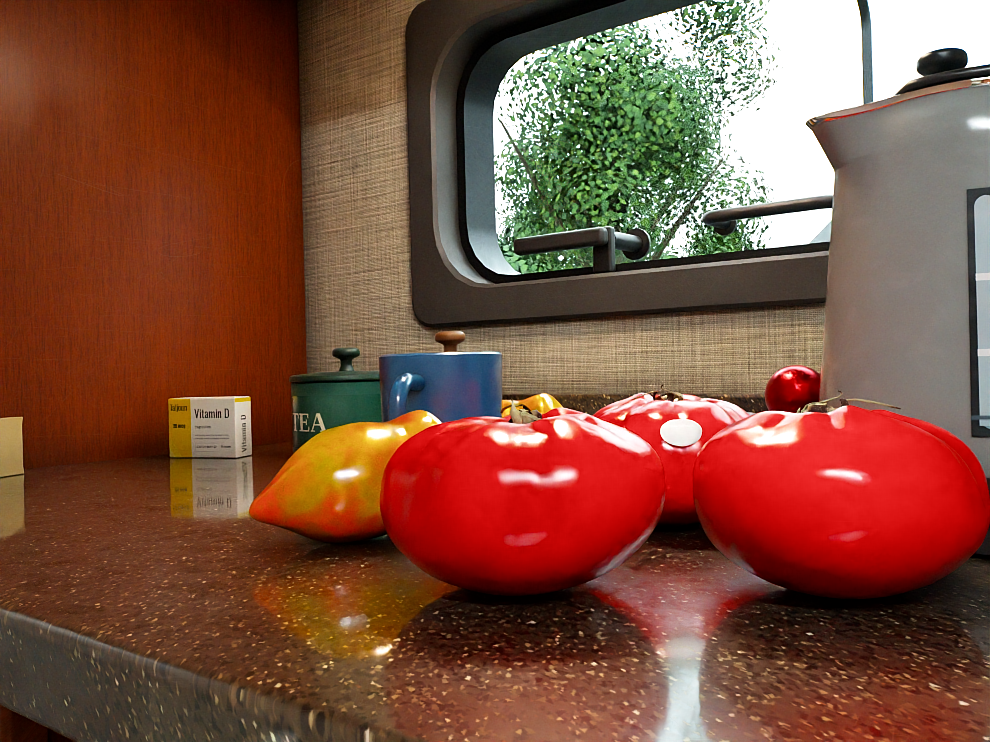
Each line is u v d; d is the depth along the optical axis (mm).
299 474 422
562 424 315
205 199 1019
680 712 219
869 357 425
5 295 845
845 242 448
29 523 530
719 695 230
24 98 863
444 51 971
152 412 962
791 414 316
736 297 766
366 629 296
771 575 305
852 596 300
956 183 400
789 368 627
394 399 516
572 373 883
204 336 1015
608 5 885
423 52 988
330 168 1101
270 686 245
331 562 401
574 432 310
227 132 1044
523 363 920
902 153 419
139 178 956
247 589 355
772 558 295
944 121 406
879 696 226
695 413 442
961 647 263
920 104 415
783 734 205
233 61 1053
